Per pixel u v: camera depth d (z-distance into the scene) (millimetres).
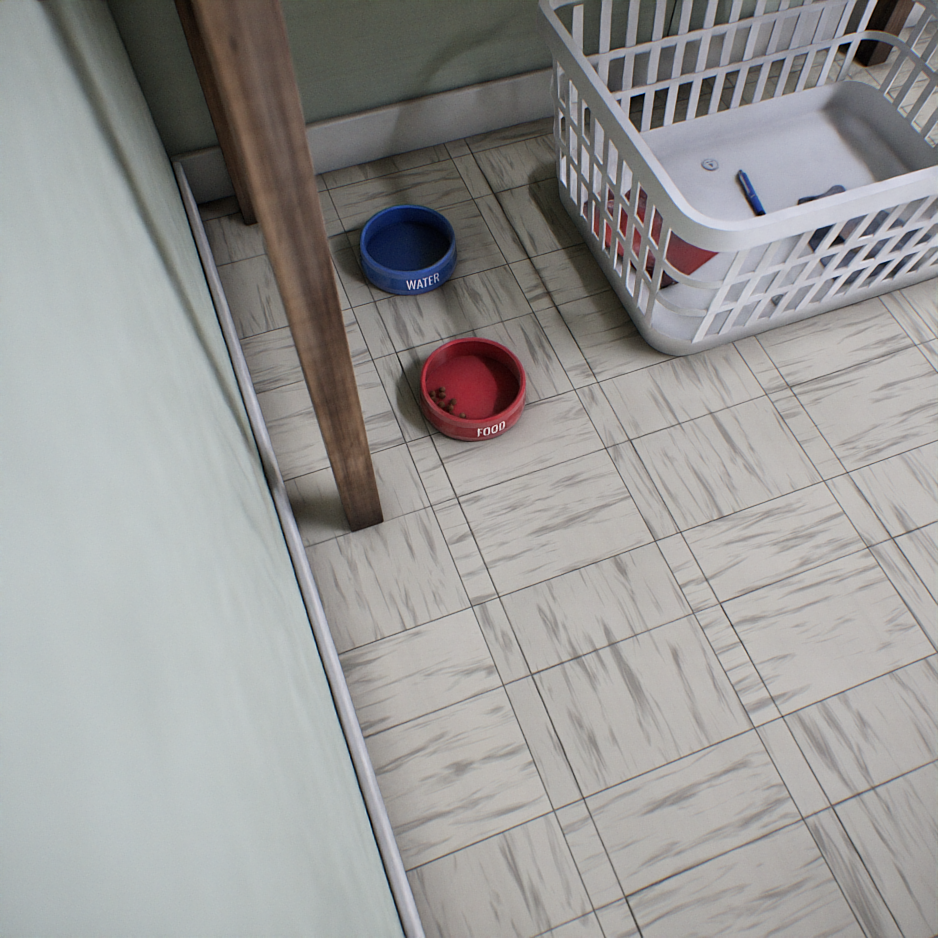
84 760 143
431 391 1034
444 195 1218
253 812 265
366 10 1056
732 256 1163
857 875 792
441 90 1201
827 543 958
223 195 1204
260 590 492
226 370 848
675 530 963
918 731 857
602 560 944
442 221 1140
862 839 807
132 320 353
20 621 135
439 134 1251
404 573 934
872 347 1094
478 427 989
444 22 1110
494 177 1237
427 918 771
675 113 1310
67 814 129
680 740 850
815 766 840
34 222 237
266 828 277
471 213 1201
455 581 930
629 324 1107
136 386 311
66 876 121
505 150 1265
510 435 1022
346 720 773
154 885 156
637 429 1029
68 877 122
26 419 172
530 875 789
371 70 1132
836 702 871
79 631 161
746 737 852
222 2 395
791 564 945
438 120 1228
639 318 1072
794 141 1278
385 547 949
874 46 1337
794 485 994
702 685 877
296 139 475
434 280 1114
